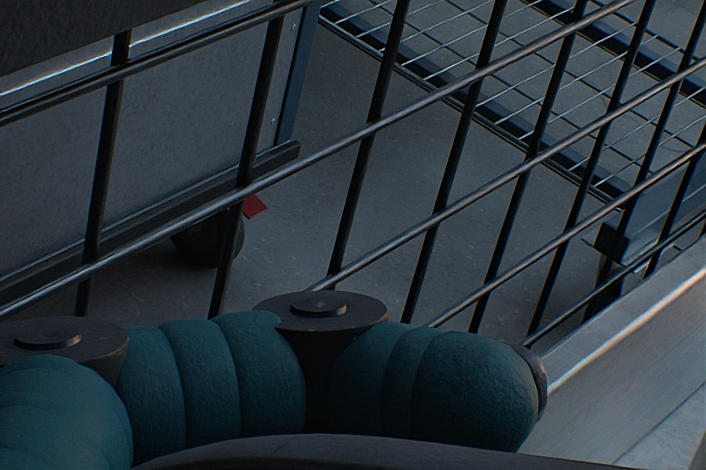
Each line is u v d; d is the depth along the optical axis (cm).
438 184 241.8
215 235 210.6
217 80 186.6
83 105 169.4
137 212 187.7
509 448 13.8
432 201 238.0
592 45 241.8
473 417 13.6
